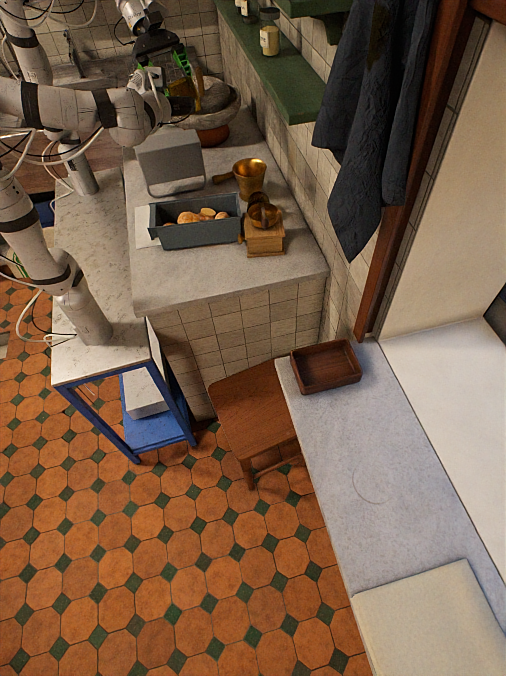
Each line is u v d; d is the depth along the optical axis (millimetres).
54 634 1415
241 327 1354
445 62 466
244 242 1284
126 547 1572
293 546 1549
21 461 1801
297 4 679
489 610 639
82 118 722
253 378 1437
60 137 1448
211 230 1237
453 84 516
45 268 907
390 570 684
